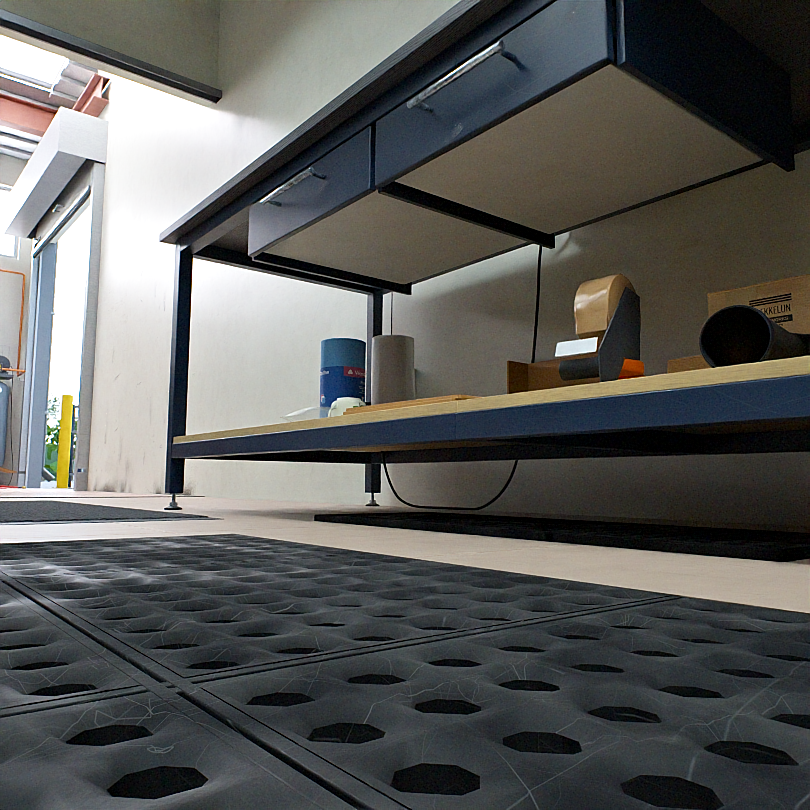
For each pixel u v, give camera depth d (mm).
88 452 5424
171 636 296
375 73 1213
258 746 171
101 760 161
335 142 1369
